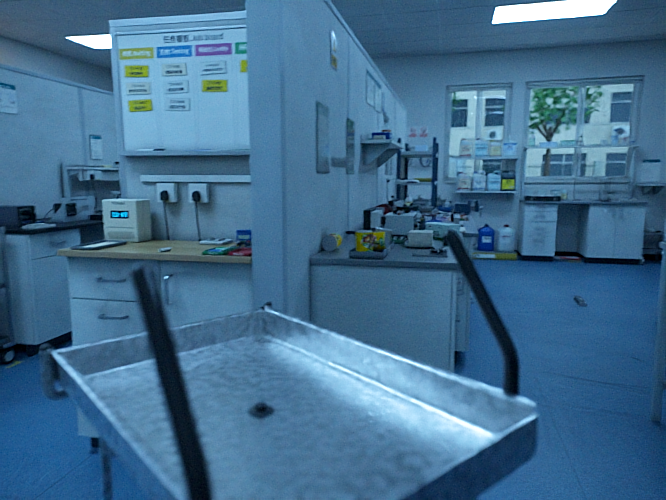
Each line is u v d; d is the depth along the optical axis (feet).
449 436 3.209
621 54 23.086
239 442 3.137
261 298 6.088
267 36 5.636
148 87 7.525
